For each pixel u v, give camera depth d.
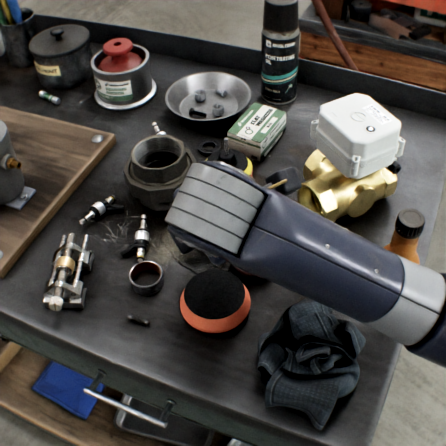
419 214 0.632
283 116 0.947
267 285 0.767
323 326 0.645
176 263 0.797
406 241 0.638
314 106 1.028
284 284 0.473
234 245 0.456
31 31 1.115
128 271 0.790
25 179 0.895
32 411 1.294
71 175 0.897
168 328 0.726
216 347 0.706
